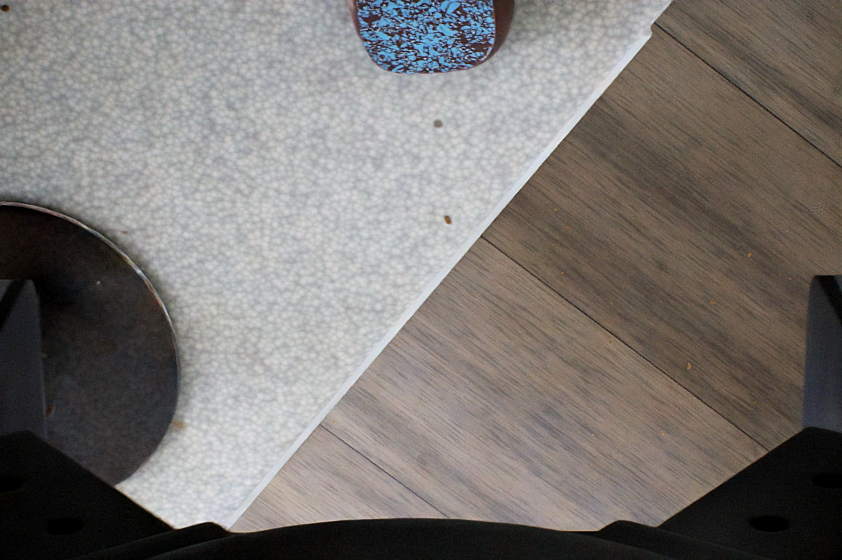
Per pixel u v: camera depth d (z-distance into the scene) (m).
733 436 1.476
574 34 0.426
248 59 0.438
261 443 0.473
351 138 0.441
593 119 1.401
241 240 0.454
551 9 0.424
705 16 1.363
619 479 1.502
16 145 0.453
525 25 0.426
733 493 0.157
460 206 0.444
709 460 1.486
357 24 0.418
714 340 1.450
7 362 0.213
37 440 0.168
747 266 1.426
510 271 1.452
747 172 1.400
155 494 0.482
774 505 0.155
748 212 1.411
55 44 0.443
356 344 0.460
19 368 0.219
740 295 1.435
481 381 1.488
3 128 0.452
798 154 1.390
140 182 0.452
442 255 0.449
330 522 0.105
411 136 0.439
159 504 0.483
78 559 0.143
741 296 1.435
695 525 0.152
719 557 0.142
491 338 1.474
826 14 1.351
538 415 1.492
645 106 1.392
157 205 0.454
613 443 1.492
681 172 1.406
